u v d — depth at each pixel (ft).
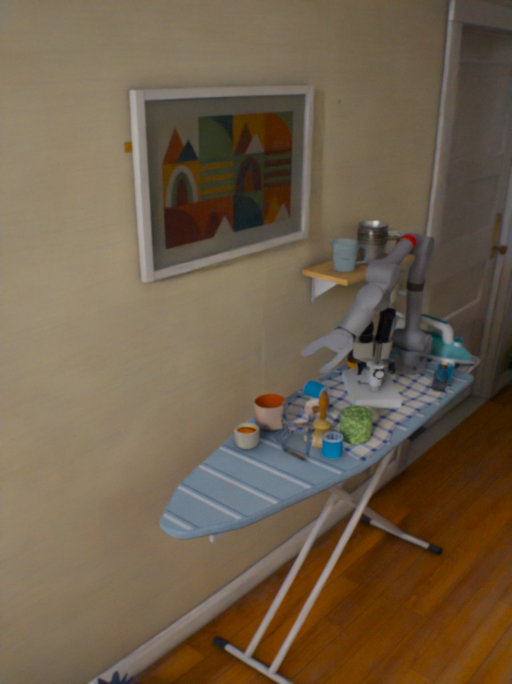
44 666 5.255
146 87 4.173
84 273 4.312
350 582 7.462
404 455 9.383
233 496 4.720
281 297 6.017
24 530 4.631
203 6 4.274
